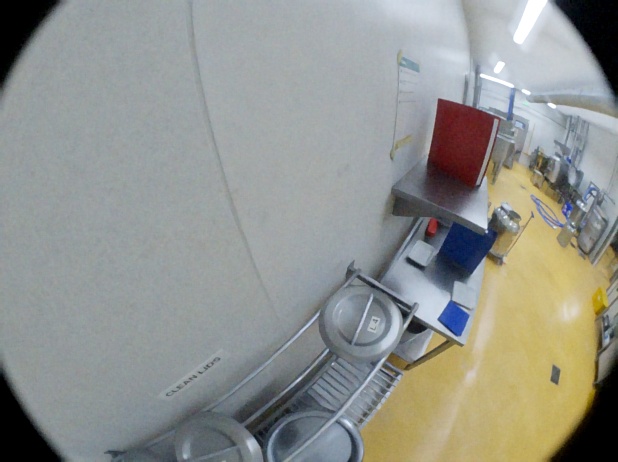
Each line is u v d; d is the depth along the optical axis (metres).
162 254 0.185
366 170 0.455
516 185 3.626
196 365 0.295
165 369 0.237
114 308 0.150
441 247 1.131
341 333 0.476
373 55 0.285
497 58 1.917
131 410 0.185
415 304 0.521
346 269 0.653
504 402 0.721
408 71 0.409
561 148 2.424
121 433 0.157
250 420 0.543
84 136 0.081
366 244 0.701
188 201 0.187
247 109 0.188
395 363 1.372
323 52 0.213
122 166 0.121
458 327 0.749
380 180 0.549
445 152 0.710
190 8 0.084
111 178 0.116
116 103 0.092
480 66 3.154
